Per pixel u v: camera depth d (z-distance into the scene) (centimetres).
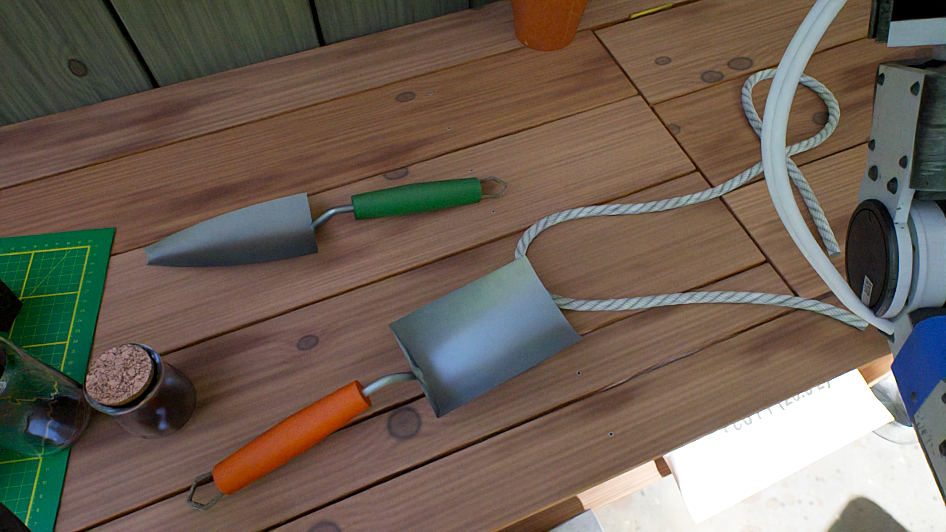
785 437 103.9
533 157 65.4
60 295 55.8
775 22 77.2
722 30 76.3
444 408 49.7
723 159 65.6
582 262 58.8
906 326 27.7
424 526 46.6
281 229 59.4
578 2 67.9
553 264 58.6
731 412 51.5
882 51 74.7
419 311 50.9
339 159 64.8
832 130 66.9
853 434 106.4
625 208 60.9
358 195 57.5
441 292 56.9
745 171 63.4
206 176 63.4
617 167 64.9
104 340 53.9
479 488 48.0
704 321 55.8
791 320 56.0
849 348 54.7
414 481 48.2
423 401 51.5
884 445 138.6
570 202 62.4
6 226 59.8
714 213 62.0
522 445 49.8
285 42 74.2
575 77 71.7
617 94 70.4
